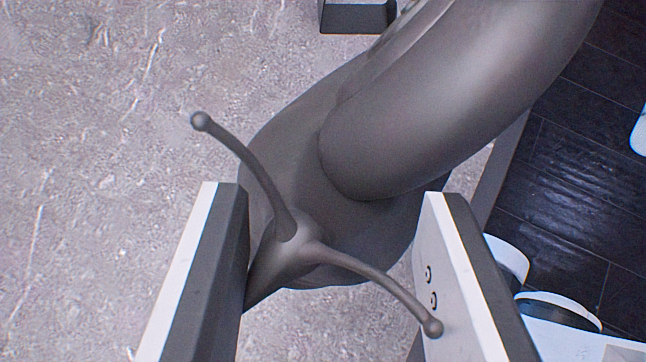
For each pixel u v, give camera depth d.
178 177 0.437
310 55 0.493
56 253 0.405
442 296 0.091
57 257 0.404
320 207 0.129
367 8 0.517
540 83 0.109
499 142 0.489
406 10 0.143
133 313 0.397
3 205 0.412
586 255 1.307
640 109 1.477
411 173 0.119
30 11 0.473
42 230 0.410
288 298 0.414
